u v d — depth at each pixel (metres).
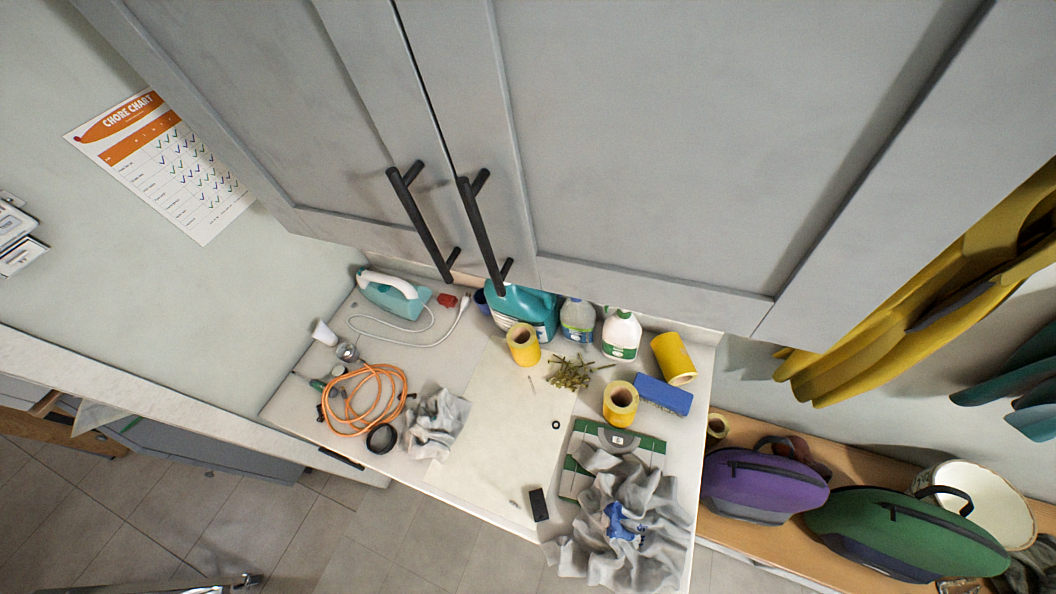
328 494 1.754
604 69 0.243
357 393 1.052
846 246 0.275
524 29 0.241
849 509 0.890
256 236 0.950
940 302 0.554
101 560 1.719
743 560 1.362
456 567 1.520
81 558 1.735
